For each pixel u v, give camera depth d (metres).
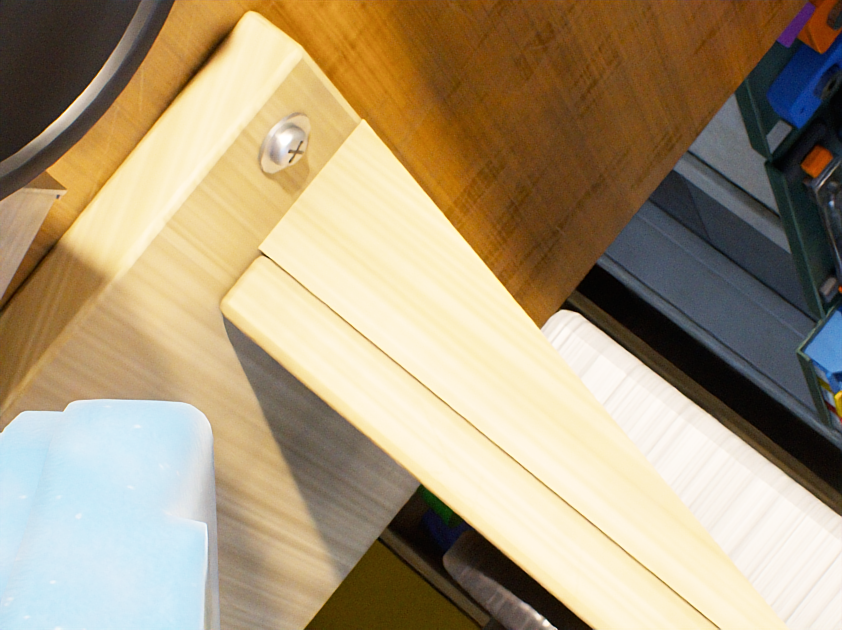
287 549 0.624
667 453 0.480
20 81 0.225
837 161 1.301
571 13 0.589
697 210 2.978
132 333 0.467
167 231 0.451
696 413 0.482
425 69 0.540
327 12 0.483
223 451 0.544
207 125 0.449
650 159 0.715
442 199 0.600
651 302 3.194
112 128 0.443
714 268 3.128
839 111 1.290
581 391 0.458
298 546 0.630
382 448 0.469
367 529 0.669
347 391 0.473
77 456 0.109
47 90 0.230
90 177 0.448
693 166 2.061
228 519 0.575
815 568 0.464
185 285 0.472
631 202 0.727
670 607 0.441
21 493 0.107
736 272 3.118
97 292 0.446
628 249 3.185
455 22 0.537
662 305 3.155
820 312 1.575
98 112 0.237
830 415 1.857
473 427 0.465
